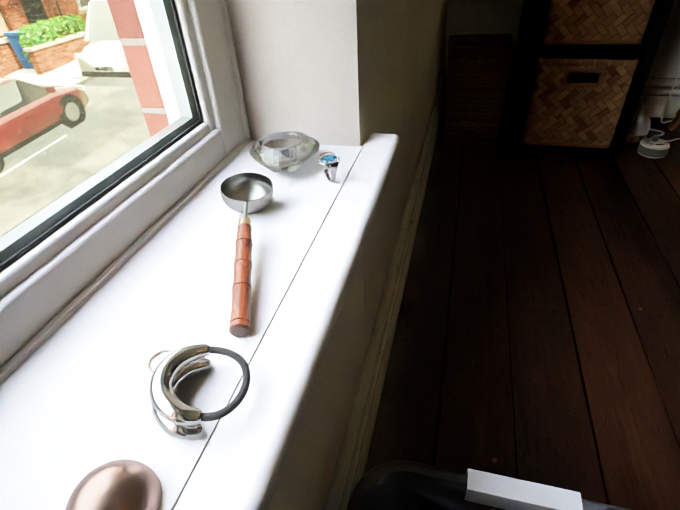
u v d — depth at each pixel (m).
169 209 0.437
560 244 1.290
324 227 0.403
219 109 0.505
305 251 0.375
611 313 1.061
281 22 0.484
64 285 0.325
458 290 1.155
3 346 0.285
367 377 0.759
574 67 1.561
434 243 1.327
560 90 1.616
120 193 0.380
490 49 1.642
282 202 0.444
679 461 0.772
